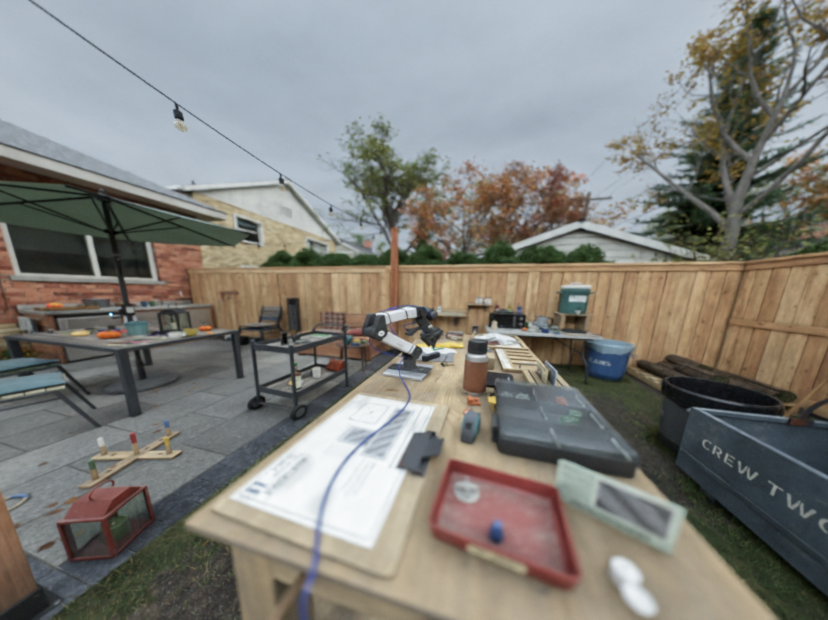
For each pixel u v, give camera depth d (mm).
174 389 2306
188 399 2104
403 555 328
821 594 790
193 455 1402
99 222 2420
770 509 889
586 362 2911
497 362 1244
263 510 386
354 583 296
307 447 540
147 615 714
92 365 2968
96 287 3590
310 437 577
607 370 2698
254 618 432
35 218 2159
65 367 2879
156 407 1955
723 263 2605
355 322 3872
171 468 1298
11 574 667
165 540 926
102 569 830
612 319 2997
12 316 2957
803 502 804
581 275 2994
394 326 3649
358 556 321
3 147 2625
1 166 2817
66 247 3982
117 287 3799
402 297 3655
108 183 3373
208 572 824
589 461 484
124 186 3525
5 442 1490
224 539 348
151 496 1123
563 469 409
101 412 1864
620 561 307
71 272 4050
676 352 2890
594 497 384
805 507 799
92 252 3566
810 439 1136
